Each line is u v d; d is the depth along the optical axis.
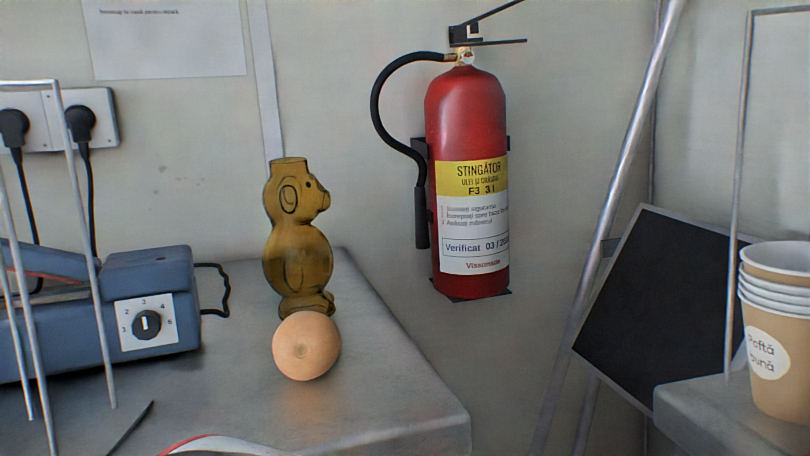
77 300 0.746
